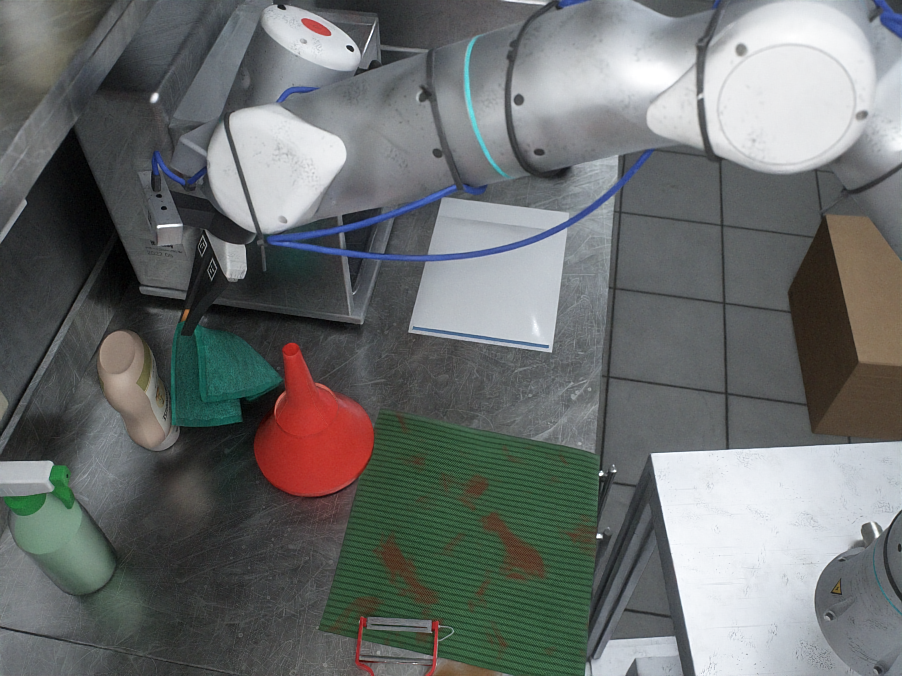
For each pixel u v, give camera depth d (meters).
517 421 1.110
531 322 1.188
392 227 1.314
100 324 1.174
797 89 0.484
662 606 1.838
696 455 1.061
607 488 1.239
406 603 0.962
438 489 1.047
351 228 0.646
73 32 0.597
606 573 1.346
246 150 0.654
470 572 0.984
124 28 0.638
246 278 1.142
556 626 0.949
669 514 1.013
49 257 1.052
